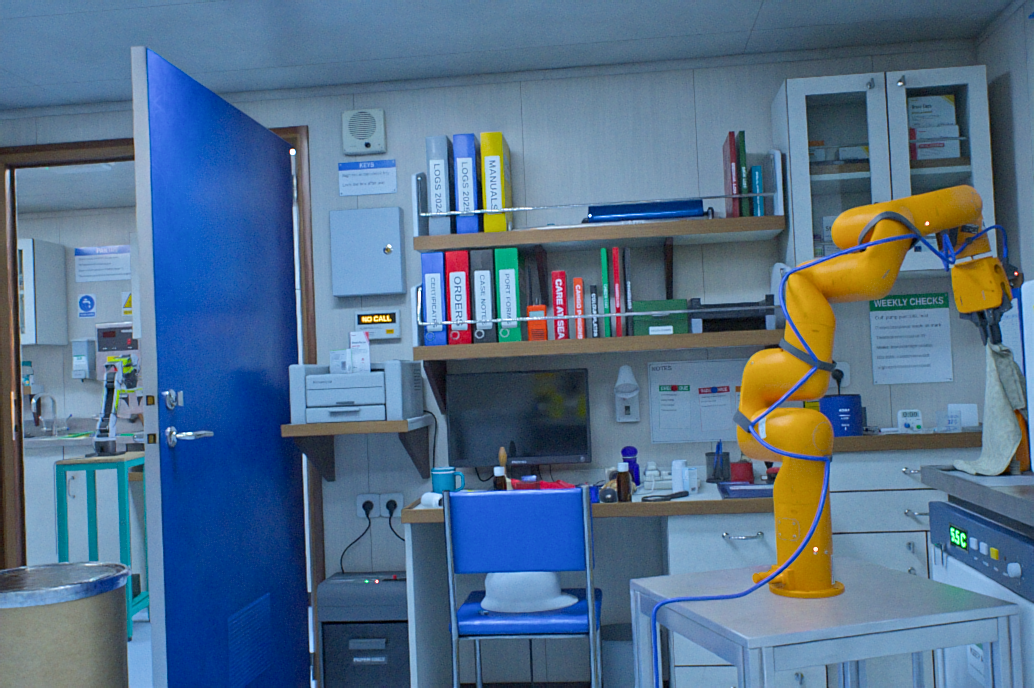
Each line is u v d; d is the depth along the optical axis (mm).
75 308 5782
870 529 2889
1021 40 2990
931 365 3349
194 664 2612
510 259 3168
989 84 3259
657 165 3462
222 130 2969
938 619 1533
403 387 3162
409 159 3551
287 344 3456
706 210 3441
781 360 1748
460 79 3533
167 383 2533
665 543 3042
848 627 1491
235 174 3054
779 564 1723
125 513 4569
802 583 1686
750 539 2770
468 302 3178
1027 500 1539
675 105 3461
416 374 3369
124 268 5755
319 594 3307
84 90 3514
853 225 1808
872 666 2880
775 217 3140
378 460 3536
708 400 3418
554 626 2748
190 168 2732
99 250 5773
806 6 2998
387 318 3511
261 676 3073
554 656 3457
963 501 2044
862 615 1545
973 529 1802
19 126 3703
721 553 2819
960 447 2849
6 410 3674
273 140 3411
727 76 3445
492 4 2869
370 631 3287
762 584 1673
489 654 3479
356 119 3524
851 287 1739
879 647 1506
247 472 3038
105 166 4486
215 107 2924
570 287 3482
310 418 3147
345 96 3580
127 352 5571
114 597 2647
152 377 2481
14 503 3678
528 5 2889
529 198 3504
